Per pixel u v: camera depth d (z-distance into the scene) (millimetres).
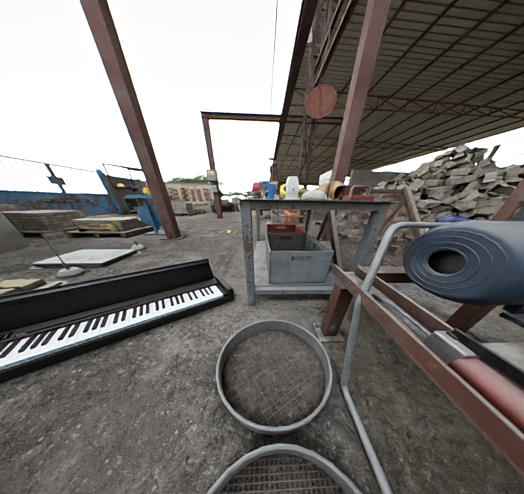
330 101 2906
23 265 1473
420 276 401
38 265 1427
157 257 1736
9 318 672
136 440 420
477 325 842
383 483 344
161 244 2236
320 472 376
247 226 691
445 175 2570
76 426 444
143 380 559
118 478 363
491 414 182
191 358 639
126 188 6341
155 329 778
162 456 395
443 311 947
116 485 354
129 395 516
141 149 1904
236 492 342
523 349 259
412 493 351
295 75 2408
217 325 810
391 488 356
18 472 368
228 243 2351
